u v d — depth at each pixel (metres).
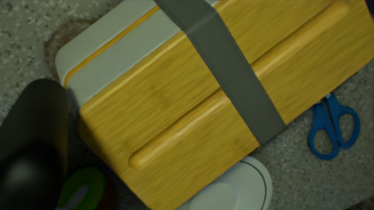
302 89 0.357
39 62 0.383
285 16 0.324
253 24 0.318
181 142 0.341
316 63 0.351
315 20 0.340
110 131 0.317
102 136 0.317
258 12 0.316
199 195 0.494
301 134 0.514
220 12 0.306
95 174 0.420
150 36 0.326
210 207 0.506
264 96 0.346
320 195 0.567
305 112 0.502
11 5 0.357
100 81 0.320
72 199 0.417
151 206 0.357
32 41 0.374
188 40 0.307
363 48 0.360
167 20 0.329
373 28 0.354
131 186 0.343
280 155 0.517
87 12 0.379
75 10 0.375
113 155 0.326
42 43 0.377
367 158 0.566
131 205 0.478
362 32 0.353
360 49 0.359
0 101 0.386
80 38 0.373
